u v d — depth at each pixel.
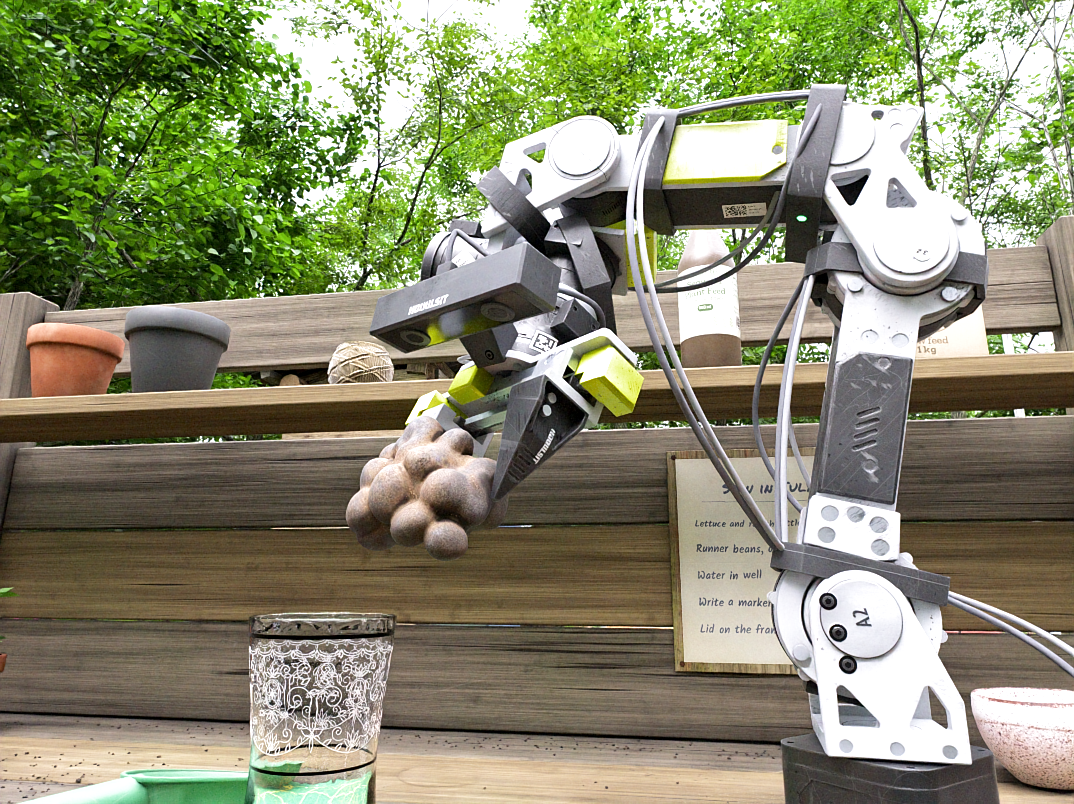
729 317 0.747
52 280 18.342
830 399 0.391
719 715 0.767
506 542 0.851
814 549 0.365
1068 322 0.799
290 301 0.987
